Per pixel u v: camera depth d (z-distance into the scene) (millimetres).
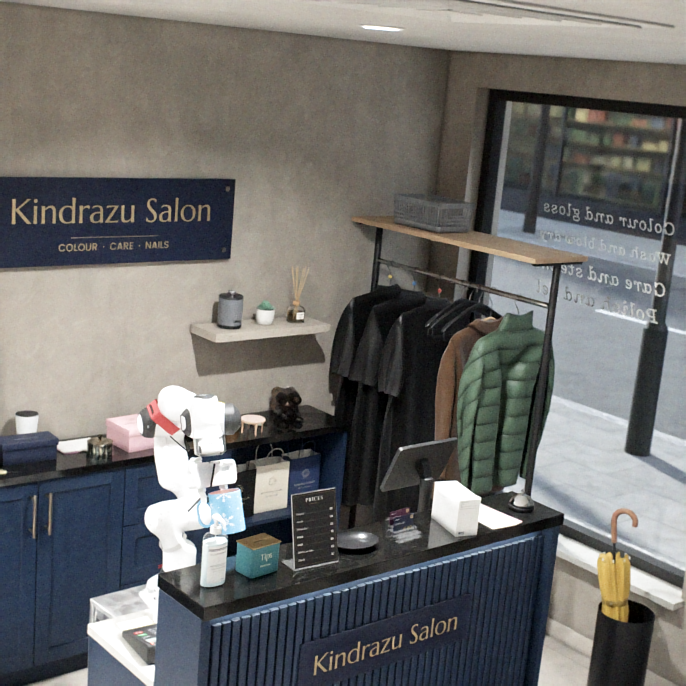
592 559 5097
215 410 3481
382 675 3535
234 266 5038
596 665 4603
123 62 4486
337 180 5284
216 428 3479
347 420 5460
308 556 3253
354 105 5244
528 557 3857
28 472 4300
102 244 4572
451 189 5603
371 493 5408
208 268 4955
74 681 4606
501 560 3770
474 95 5437
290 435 5026
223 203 4883
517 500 3830
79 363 4673
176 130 4701
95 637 3463
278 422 5159
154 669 3200
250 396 5261
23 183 4308
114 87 4486
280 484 5222
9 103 4241
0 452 4347
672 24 2149
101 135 4499
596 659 4602
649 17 2012
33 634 4461
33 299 4482
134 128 4581
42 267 4474
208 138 4804
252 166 4974
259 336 4956
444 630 3661
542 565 3905
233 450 5244
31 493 4312
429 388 5259
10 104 4244
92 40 4385
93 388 4740
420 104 5491
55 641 4539
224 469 3528
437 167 5655
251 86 4877
